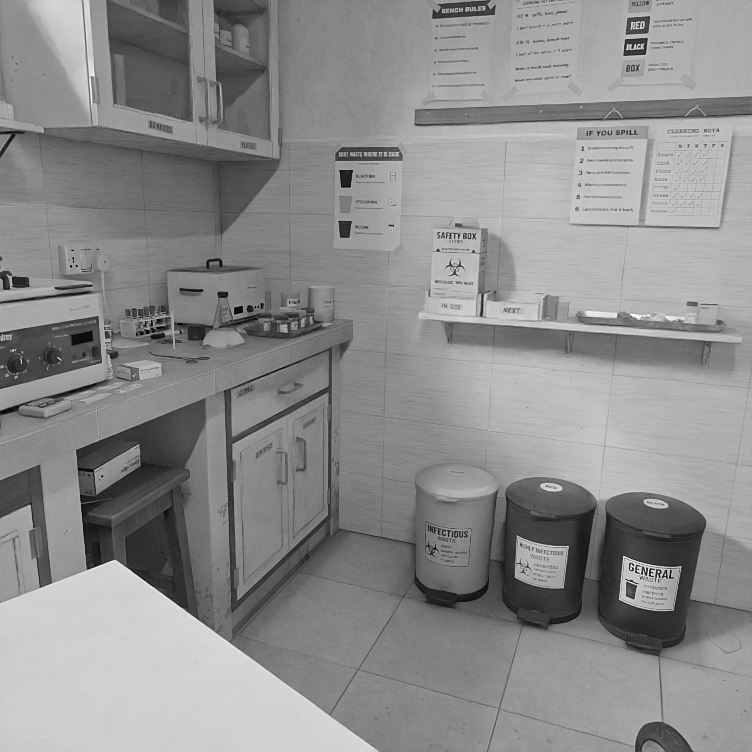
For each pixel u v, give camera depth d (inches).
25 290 49.76
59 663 18.85
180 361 67.52
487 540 86.75
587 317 79.94
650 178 79.46
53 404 48.74
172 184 91.29
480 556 86.41
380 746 62.90
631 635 77.79
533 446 92.26
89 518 57.62
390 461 100.92
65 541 52.36
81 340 54.19
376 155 91.57
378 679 72.06
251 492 79.12
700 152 77.01
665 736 55.02
